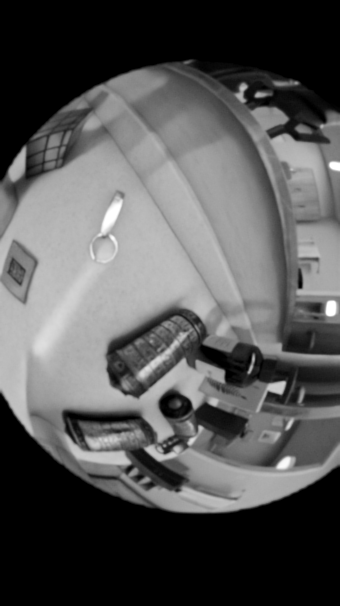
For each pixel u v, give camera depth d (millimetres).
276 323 250
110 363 77
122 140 68
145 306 139
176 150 89
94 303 94
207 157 88
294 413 185
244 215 125
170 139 77
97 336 94
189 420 125
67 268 72
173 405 131
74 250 76
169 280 166
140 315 134
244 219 129
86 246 85
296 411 185
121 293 117
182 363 185
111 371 74
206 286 231
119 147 77
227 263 183
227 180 102
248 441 1843
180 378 181
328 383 558
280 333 273
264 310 235
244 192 105
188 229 153
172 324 131
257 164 77
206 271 200
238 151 73
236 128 53
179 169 103
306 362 353
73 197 62
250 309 254
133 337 126
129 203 114
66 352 65
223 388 201
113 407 88
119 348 112
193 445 678
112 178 90
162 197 129
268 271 166
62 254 67
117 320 113
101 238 96
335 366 284
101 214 92
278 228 117
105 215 95
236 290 211
